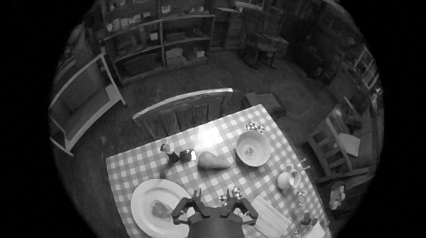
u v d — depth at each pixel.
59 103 0.766
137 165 0.426
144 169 0.424
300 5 1.780
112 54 1.129
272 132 0.603
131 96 1.513
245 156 0.514
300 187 0.452
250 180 0.463
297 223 0.345
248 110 0.657
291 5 1.777
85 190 0.682
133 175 0.399
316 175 1.218
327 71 2.667
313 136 1.203
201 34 1.631
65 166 0.674
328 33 2.013
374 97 0.969
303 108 1.856
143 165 0.432
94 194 0.717
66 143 0.705
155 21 1.088
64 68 0.583
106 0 0.535
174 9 1.255
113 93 1.235
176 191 0.390
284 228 0.331
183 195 0.385
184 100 0.502
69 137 0.724
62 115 0.848
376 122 0.732
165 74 1.823
